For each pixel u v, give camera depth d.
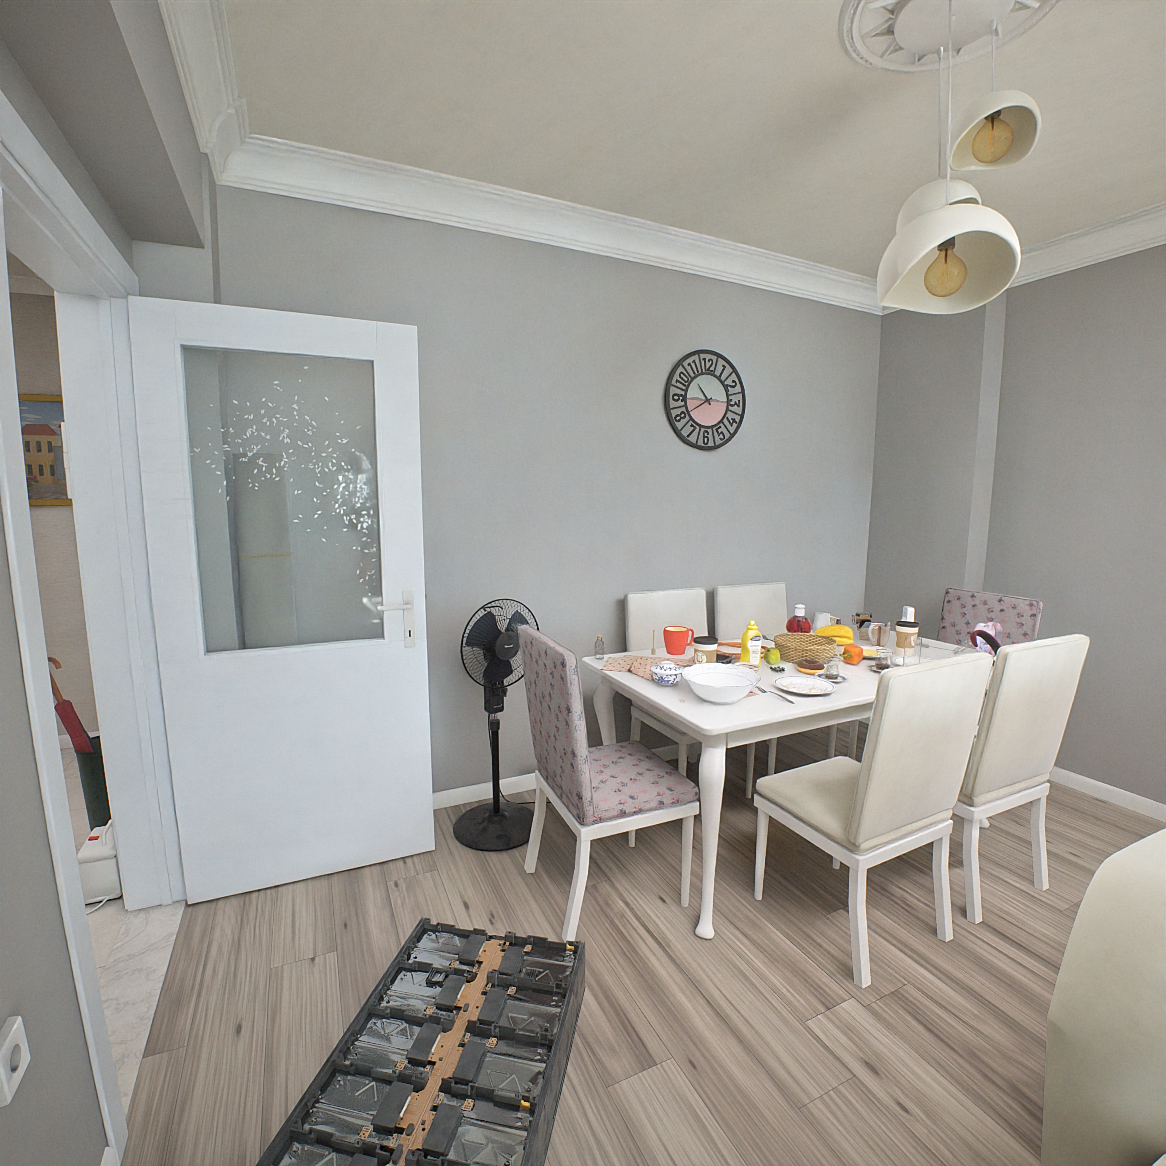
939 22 1.422
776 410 3.256
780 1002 1.626
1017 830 2.486
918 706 1.586
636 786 1.960
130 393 1.783
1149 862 0.774
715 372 3.021
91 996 1.130
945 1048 1.465
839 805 1.824
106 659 1.845
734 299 3.045
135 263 1.819
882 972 1.727
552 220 2.537
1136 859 0.782
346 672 2.122
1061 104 1.764
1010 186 2.263
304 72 1.683
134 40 1.065
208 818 1.986
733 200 2.450
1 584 0.950
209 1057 1.432
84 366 1.724
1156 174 2.113
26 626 1.000
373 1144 1.104
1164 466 2.471
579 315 2.698
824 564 3.564
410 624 2.194
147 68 1.165
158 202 1.584
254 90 1.752
